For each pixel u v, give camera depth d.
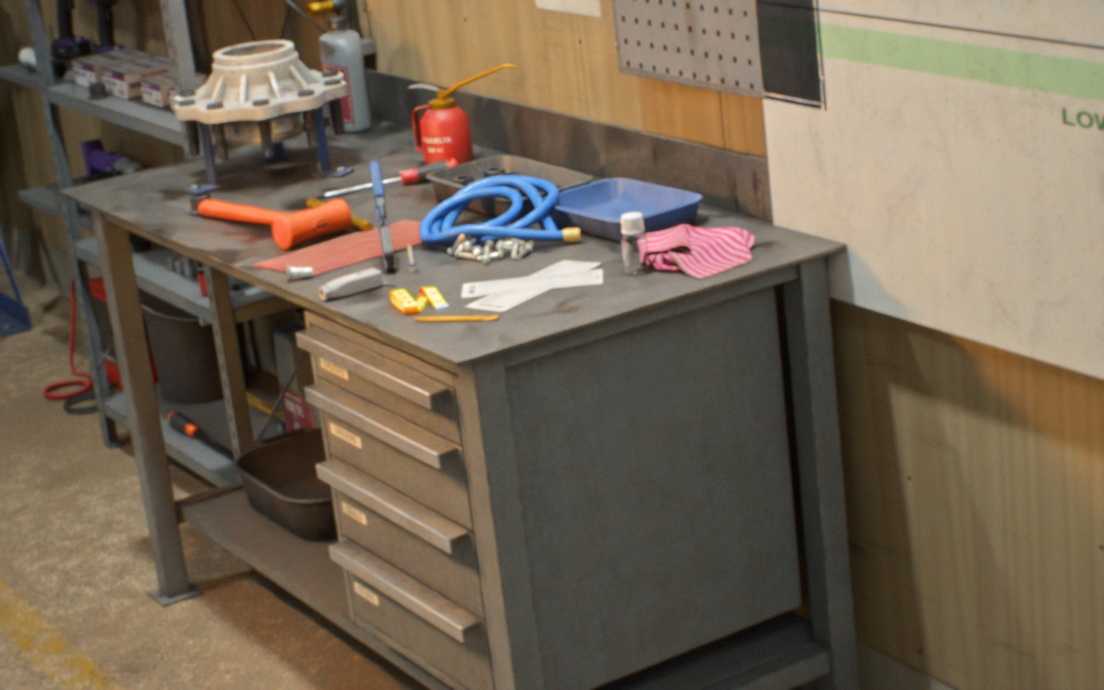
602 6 3.840
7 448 5.532
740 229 3.404
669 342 3.331
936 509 3.397
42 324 6.561
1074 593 3.172
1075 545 3.144
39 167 6.741
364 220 3.742
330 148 4.395
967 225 3.108
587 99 3.959
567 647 3.340
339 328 3.456
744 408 3.432
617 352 3.284
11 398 5.916
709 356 3.376
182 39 4.436
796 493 3.710
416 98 4.447
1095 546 3.108
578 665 3.358
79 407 5.778
